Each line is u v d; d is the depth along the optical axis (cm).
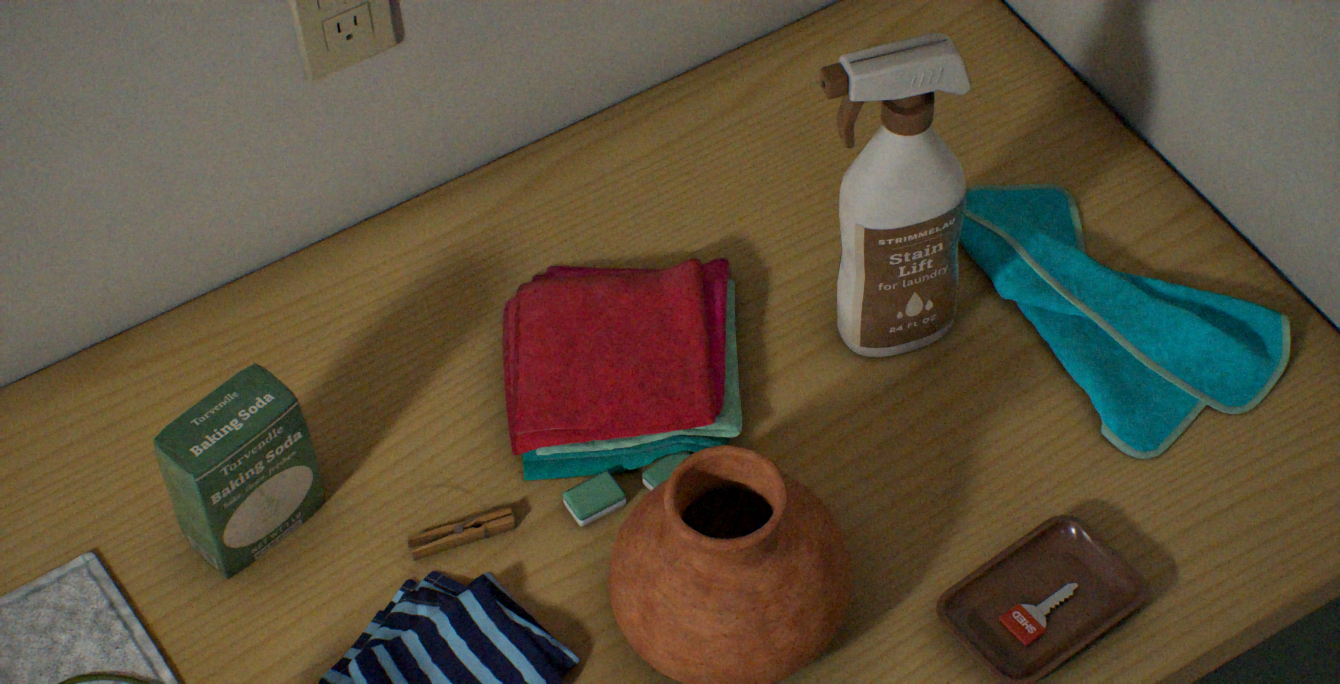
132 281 172.4
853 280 165.2
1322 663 173.3
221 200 171.7
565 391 165.8
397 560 161.7
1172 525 161.2
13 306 167.8
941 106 185.6
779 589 149.0
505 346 169.8
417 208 181.0
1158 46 176.0
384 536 162.9
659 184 181.7
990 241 174.4
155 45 158.6
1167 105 178.5
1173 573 158.9
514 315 171.4
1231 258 175.3
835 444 166.3
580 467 165.2
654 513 152.7
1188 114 176.5
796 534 150.9
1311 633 167.8
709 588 148.7
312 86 168.8
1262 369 168.4
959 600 157.0
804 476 164.7
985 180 180.8
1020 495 163.2
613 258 177.3
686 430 164.7
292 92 168.2
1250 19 164.3
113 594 160.3
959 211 161.3
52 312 170.2
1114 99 184.8
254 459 155.2
